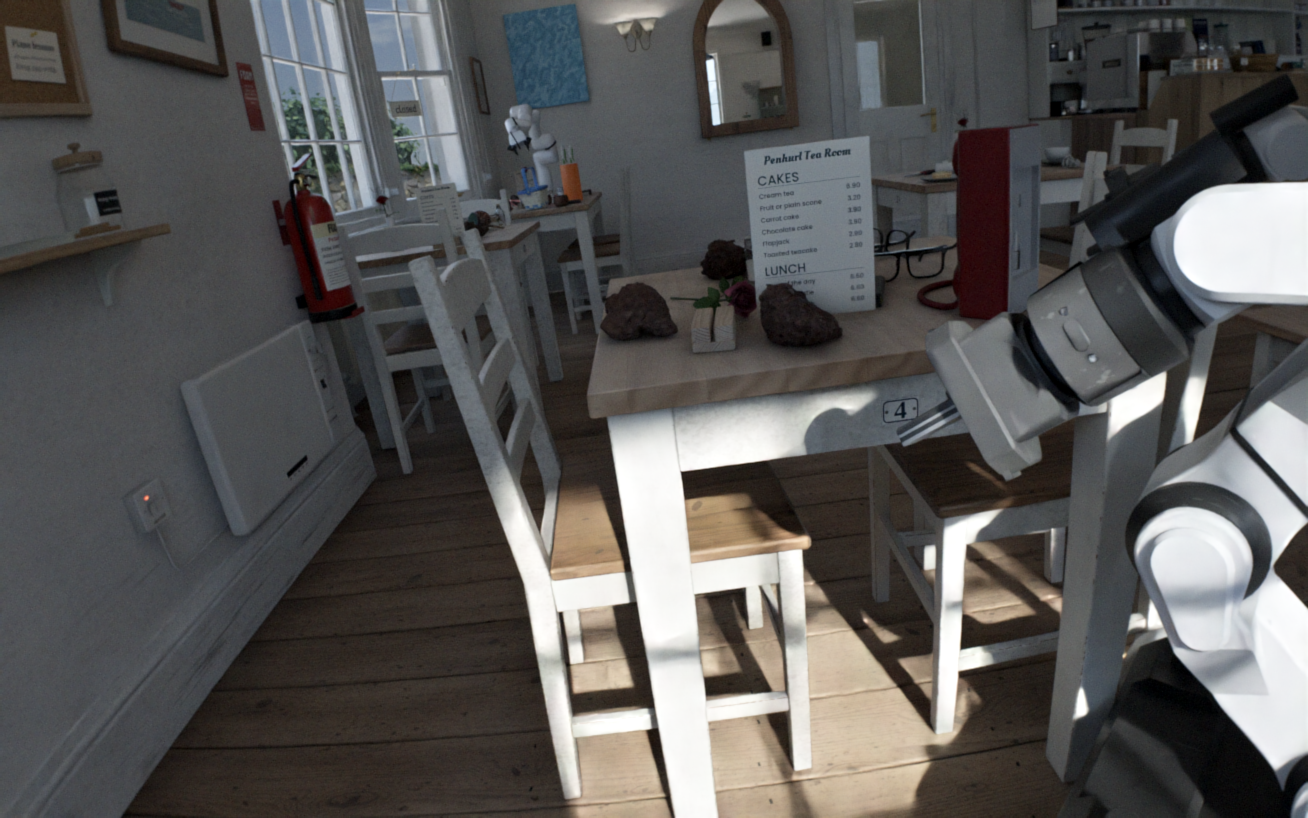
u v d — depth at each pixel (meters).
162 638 1.337
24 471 1.068
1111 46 4.230
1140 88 3.988
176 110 1.588
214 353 1.670
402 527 2.091
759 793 1.075
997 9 4.907
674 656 0.869
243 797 1.154
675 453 0.779
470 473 2.407
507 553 1.874
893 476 1.999
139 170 1.444
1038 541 1.600
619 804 1.088
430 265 0.822
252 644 1.601
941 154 5.321
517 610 1.625
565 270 4.009
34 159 1.141
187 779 1.198
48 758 0.990
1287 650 0.618
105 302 1.308
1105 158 1.160
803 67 5.097
